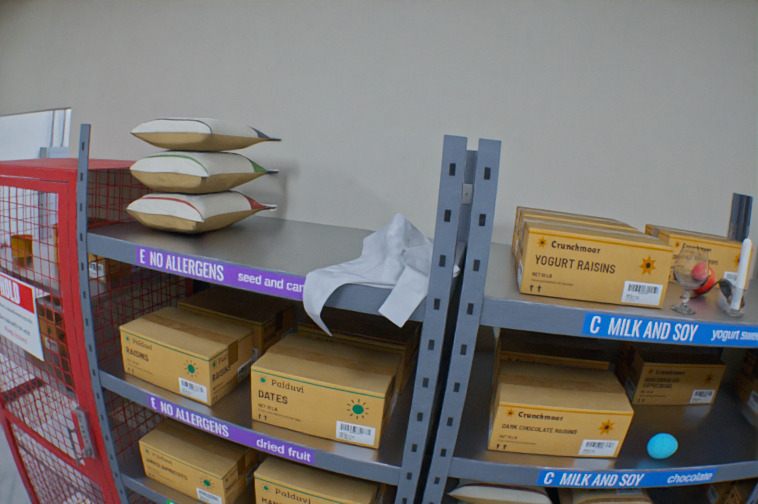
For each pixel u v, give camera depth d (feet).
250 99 4.924
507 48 4.152
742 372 3.459
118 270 4.348
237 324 4.166
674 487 3.400
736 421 2.700
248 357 3.869
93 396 3.599
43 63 5.885
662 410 3.133
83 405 3.680
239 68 4.915
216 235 3.722
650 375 3.234
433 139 4.470
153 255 3.098
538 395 2.801
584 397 2.744
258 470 3.396
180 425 4.121
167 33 5.128
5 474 5.752
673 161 3.827
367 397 2.979
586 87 3.993
